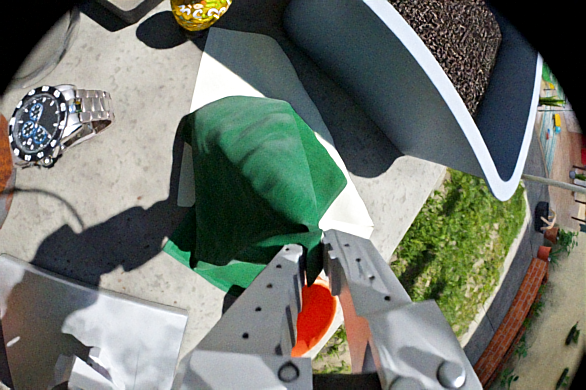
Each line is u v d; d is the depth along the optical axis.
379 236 0.281
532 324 2.441
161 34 0.156
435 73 0.115
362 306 0.072
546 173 2.240
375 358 0.052
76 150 0.160
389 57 0.136
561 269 2.365
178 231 0.206
